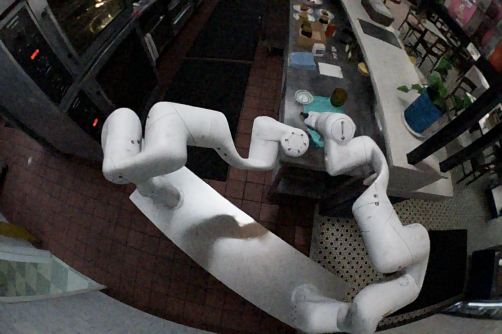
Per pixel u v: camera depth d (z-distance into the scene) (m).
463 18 0.254
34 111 0.788
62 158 1.696
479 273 1.021
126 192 1.693
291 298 0.743
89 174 1.746
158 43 2.044
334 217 1.638
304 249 1.537
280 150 0.580
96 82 1.011
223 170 1.782
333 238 1.567
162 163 0.339
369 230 0.318
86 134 1.028
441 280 1.292
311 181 1.474
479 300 0.766
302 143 0.494
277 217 1.642
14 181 1.651
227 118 1.991
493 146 2.051
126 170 0.337
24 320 0.316
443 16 0.325
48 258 1.319
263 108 2.056
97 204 1.631
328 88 1.029
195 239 0.845
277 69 2.294
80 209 1.601
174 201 0.849
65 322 0.550
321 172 1.531
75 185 1.692
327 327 0.370
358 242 1.546
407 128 0.650
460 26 0.273
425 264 0.262
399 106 0.705
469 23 0.241
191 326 1.162
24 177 1.686
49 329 0.405
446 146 1.645
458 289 1.189
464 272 1.265
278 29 2.017
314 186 1.487
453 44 2.713
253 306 1.353
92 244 1.478
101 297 1.096
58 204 1.597
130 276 1.400
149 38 1.708
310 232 1.592
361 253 1.506
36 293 1.133
